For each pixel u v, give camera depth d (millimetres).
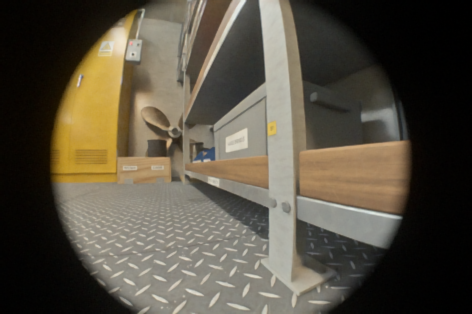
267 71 188
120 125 1330
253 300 136
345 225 107
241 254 222
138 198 615
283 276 161
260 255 218
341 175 112
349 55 377
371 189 92
